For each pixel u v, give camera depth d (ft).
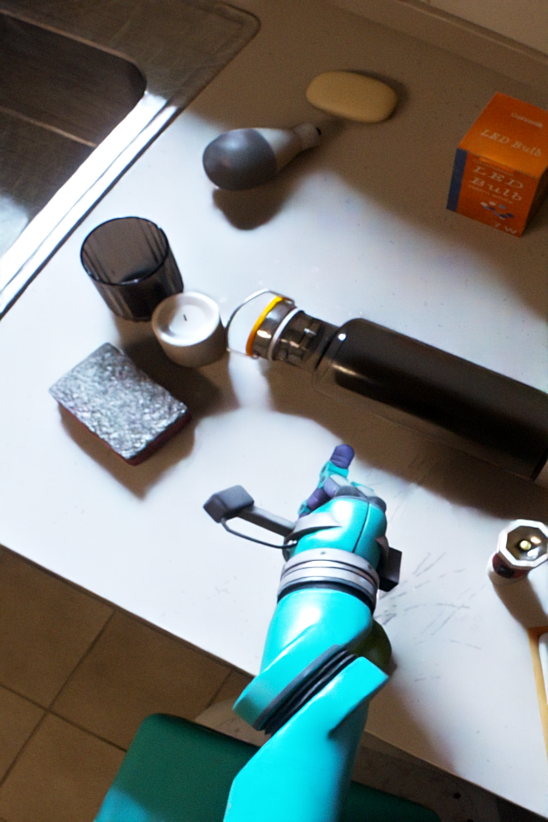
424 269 3.169
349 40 3.236
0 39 3.331
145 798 3.635
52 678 5.836
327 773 2.204
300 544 2.506
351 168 3.185
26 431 3.012
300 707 2.218
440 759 3.021
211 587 3.014
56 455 3.013
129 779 3.637
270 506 3.053
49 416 3.022
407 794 5.151
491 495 3.113
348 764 2.251
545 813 3.031
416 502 3.091
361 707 2.271
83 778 5.794
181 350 2.918
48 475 3.005
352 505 2.512
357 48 3.234
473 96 3.249
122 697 5.862
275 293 2.993
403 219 3.181
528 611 3.087
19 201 3.812
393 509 3.083
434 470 3.106
